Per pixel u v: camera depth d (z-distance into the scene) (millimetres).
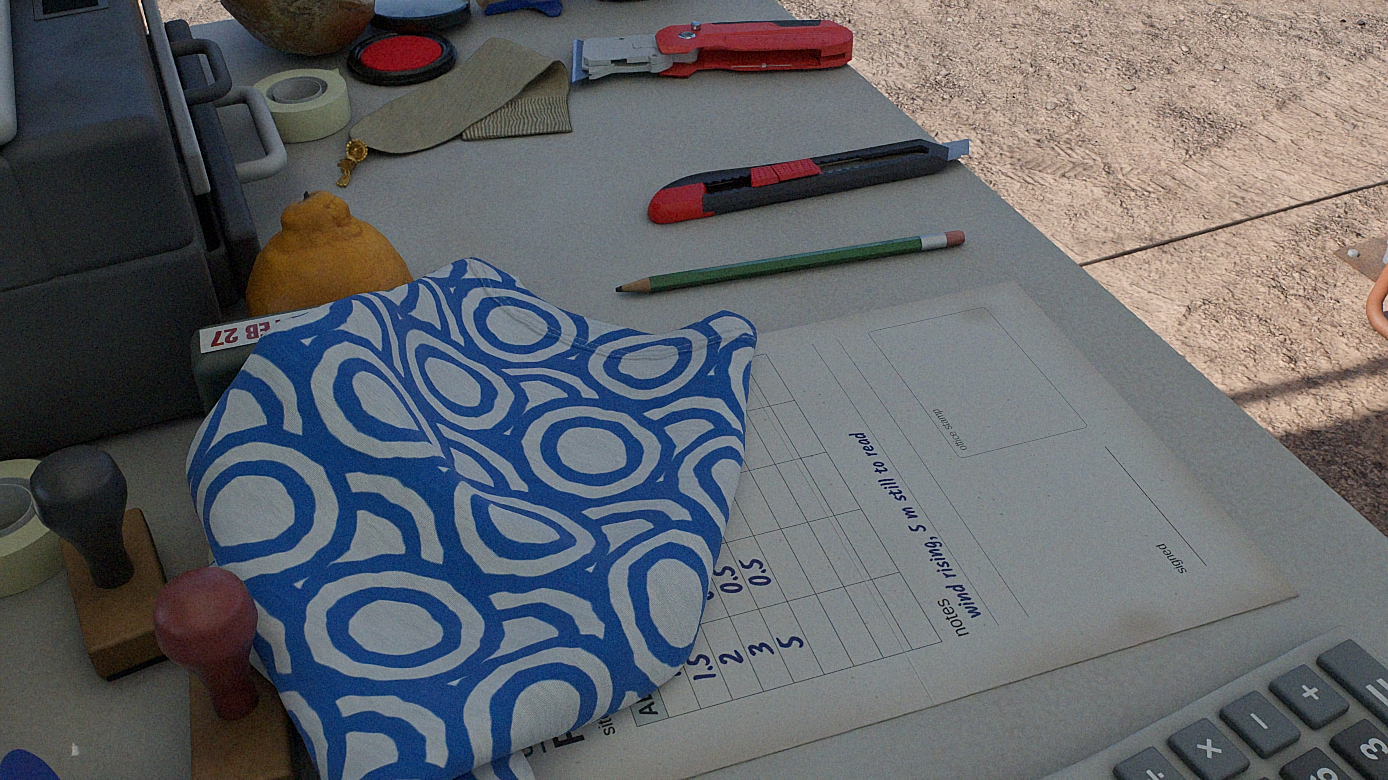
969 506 503
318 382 447
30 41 516
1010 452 527
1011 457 524
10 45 499
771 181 675
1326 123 2290
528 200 682
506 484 488
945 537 491
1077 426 539
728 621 459
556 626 416
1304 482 514
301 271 524
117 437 539
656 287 613
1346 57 2498
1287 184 2127
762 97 771
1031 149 2220
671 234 656
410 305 534
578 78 774
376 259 539
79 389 512
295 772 398
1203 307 1863
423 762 362
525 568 436
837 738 422
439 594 432
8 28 510
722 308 607
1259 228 2024
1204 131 2269
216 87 630
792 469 520
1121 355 578
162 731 425
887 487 511
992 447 529
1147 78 2429
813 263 628
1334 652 428
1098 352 579
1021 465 521
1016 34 2581
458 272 594
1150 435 534
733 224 663
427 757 363
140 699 435
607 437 519
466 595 432
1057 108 2337
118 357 511
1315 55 2507
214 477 442
